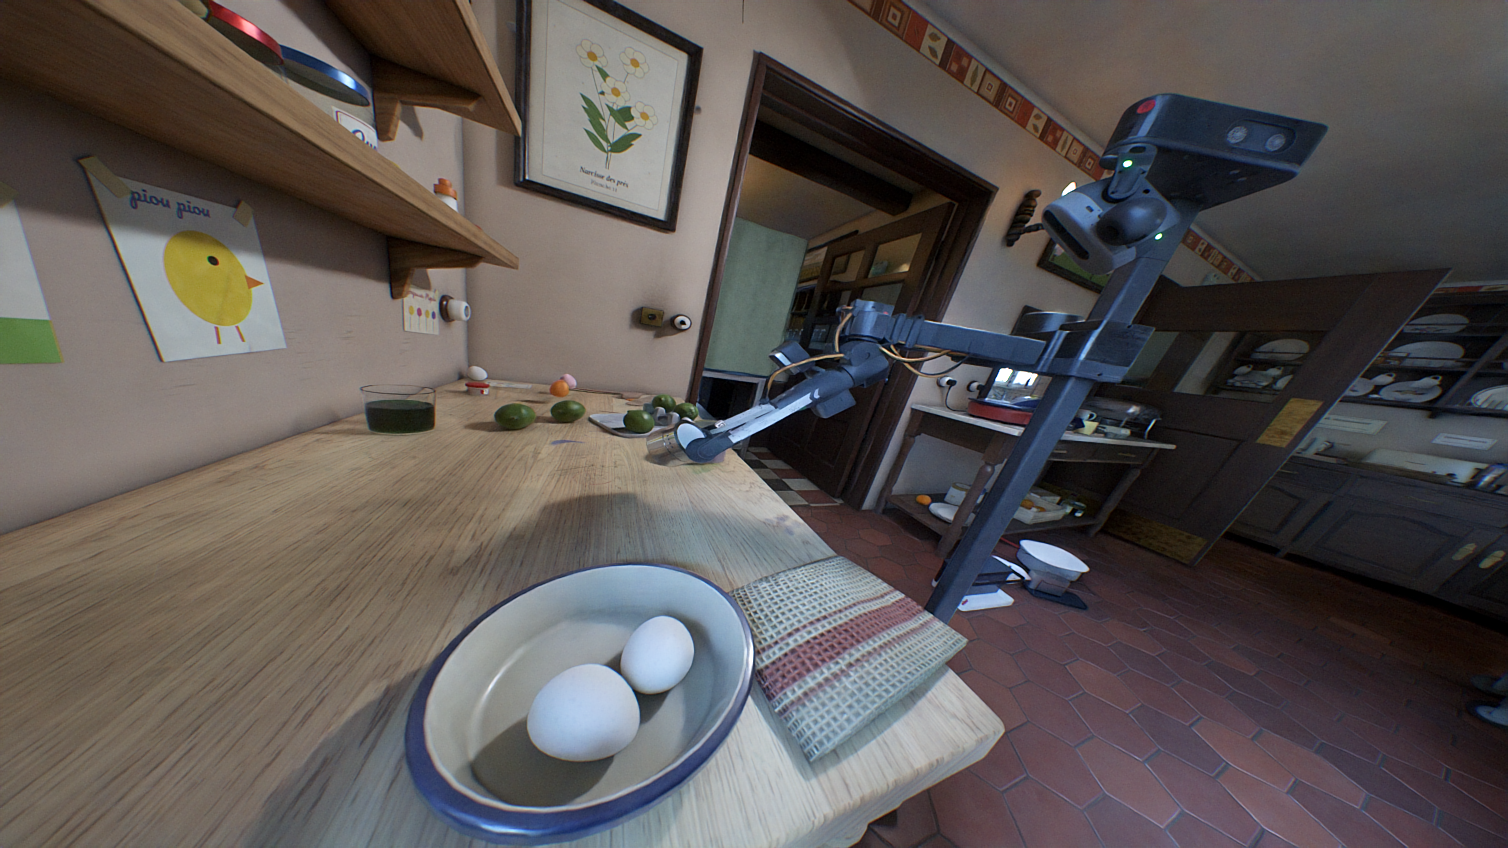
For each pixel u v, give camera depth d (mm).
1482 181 1452
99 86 223
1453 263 2067
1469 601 1905
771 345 2125
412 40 505
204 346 370
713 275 1235
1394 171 1476
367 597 252
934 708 239
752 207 2943
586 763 176
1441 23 957
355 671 202
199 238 355
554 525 377
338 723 177
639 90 963
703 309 1271
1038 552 1803
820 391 439
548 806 158
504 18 828
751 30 1000
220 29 279
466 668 191
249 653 202
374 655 213
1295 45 1068
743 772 185
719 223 1174
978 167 1436
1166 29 1084
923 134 1299
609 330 1187
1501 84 1081
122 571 240
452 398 805
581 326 1152
